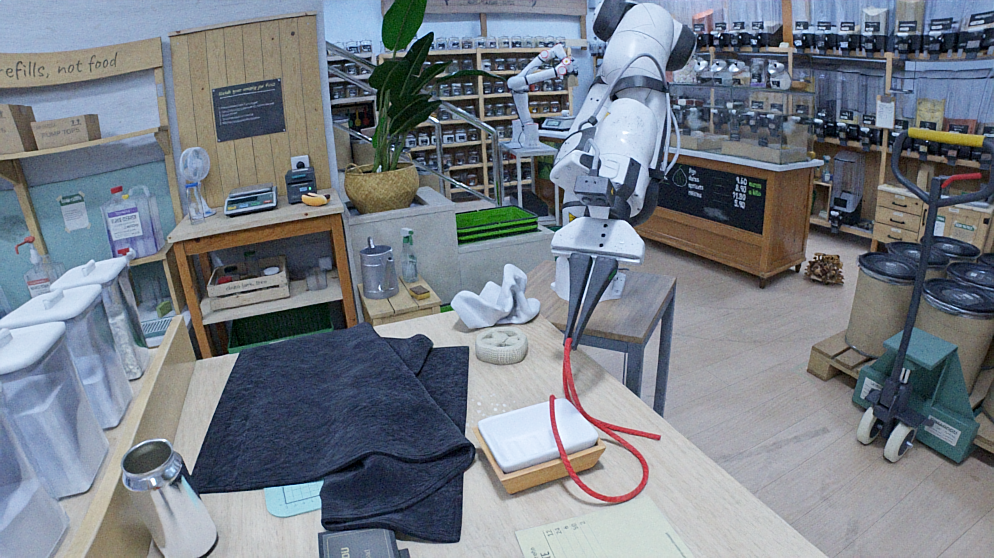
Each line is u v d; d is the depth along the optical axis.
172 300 2.032
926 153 3.031
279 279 2.129
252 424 0.639
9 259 1.884
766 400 2.051
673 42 0.926
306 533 0.470
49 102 1.797
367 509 0.495
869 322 1.978
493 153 3.036
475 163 5.909
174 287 2.036
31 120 1.717
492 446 0.532
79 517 0.425
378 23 5.229
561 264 1.271
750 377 2.235
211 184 2.228
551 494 0.524
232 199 2.062
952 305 1.530
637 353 1.072
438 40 5.425
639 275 1.389
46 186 1.872
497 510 0.506
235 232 1.935
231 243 1.941
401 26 2.126
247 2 2.041
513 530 0.478
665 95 0.842
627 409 0.662
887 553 1.192
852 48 3.409
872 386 1.784
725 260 3.394
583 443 0.532
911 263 1.974
